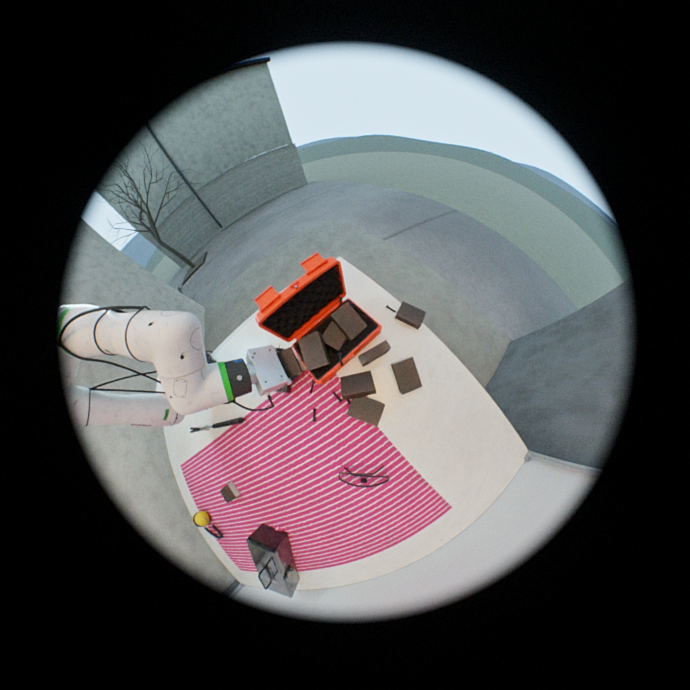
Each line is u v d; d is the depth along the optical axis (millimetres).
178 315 138
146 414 146
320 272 307
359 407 356
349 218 2177
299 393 420
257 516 227
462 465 249
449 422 316
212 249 3331
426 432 319
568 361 241
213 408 429
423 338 434
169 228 2474
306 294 350
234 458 336
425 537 152
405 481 266
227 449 351
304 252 1868
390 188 2942
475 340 1022
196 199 2572
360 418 343
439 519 178
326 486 287
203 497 235
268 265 1908
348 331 395
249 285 1793
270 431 376
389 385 394
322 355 364
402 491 253
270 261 1948
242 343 536
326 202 2831
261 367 317
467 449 267
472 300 1184
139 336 87
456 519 161
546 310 924
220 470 310
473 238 1612
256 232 2776
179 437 372
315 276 306
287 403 411
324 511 246
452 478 238
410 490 250
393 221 1962
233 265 2238
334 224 2134
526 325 944
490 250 1465
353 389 355
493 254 1424
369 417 341
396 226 1879
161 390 235
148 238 1947
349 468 306
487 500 160
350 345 411
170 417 226
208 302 1908
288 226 2469
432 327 1143
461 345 1032
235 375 245
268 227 2730
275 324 337
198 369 174
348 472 301
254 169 3159
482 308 1130
